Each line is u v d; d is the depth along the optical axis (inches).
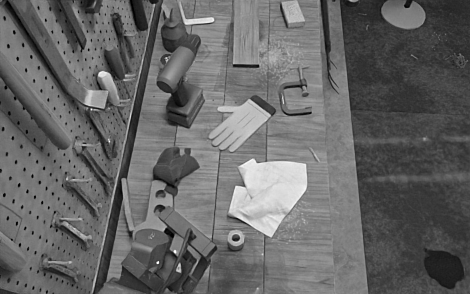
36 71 23.53
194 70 51.86
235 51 52.49
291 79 51.30
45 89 24.68
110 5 35.28
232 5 57.79
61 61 25.71
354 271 74.26
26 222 23.28
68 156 28.40
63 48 26.79
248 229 41.84
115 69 35.54
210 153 46.07
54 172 26.42
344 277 73.73
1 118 20.39
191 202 43.20
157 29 55.30
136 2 40.61
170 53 53.22
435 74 96.70
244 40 53.43
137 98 49.03
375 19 105.32
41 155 24.61
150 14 49.42
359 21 104.93
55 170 26.54
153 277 25.20
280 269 39.90
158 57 52.87
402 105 92.26
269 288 39.02
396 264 74.96
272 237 41.44
